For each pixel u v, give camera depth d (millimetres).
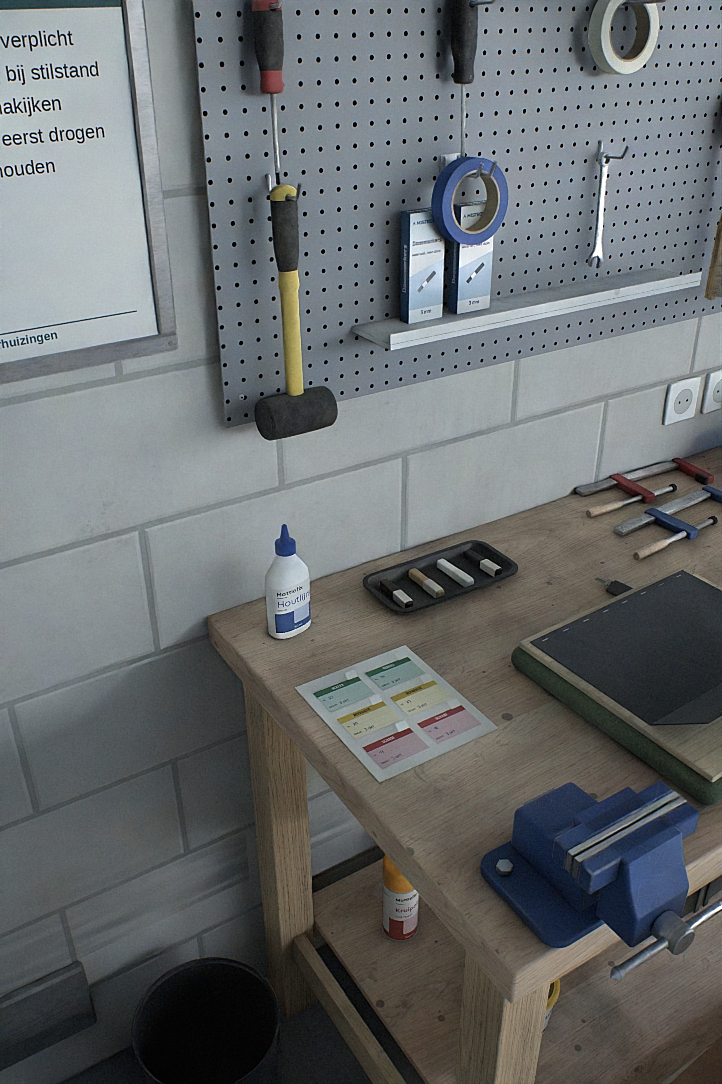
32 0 968
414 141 1255
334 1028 1811
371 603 1459
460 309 1369
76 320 1136
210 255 1197
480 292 1375
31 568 1251
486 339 1469
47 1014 1592
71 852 1497
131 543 1315
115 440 1237
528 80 1308
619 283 1513
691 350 1781
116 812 1511
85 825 1488
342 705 1247
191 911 1707
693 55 1446
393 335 1251
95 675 1377
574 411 1681
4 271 1068
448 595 1441
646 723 1150
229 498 1370
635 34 1371
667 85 1444
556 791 1017
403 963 1656
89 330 1150
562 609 1442
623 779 1130
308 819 1604
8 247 1060
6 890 1459
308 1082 1720
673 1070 1483
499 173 1277
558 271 1488
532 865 1002
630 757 1163
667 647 1281
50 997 1579
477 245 1337
